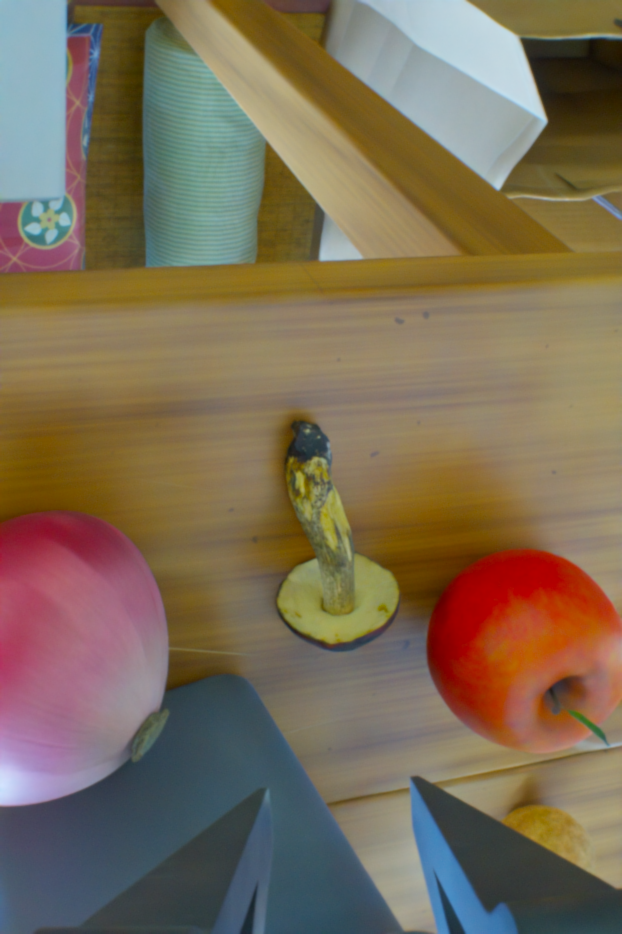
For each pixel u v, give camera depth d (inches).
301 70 25.43
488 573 15.01
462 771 18.32
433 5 33.53
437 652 15.02
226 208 39.03
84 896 12.73
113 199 41.21
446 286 13.74
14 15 11.53
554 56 43.87
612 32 30.34
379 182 21.04
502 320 14.17
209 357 13.12
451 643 14.79
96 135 39.87
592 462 15.85
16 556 11.67
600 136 36.14
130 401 13.08
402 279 13.71
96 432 13.14
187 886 7.09
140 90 39.59
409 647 16.53
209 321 12.89
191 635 15.11
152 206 39.46
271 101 25.90
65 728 11.51
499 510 15.75
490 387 14.63
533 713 14.66
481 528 15.81
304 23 40.23
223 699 14.92
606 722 18.88
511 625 14.40
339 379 13.84
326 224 38.68
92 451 13.24
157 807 13.73
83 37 32.53
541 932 5.81
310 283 13.35
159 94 37.27
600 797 19.91
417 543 15.57
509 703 14.41
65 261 34.90
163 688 12.57
